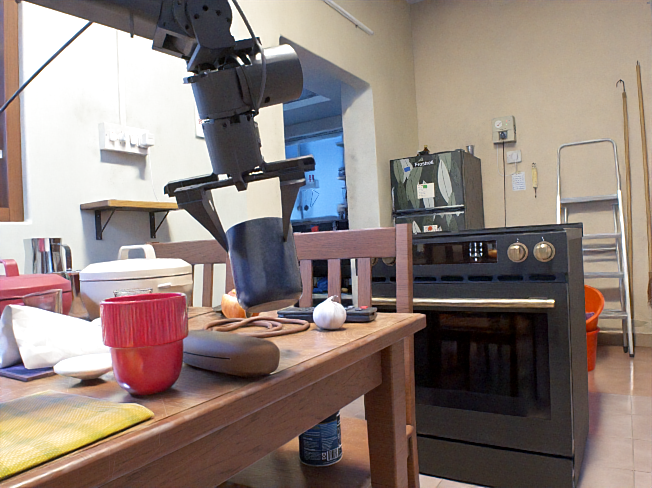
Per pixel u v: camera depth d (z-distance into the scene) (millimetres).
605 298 3606
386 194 3705
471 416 1687
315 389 642
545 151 3798
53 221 1529
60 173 1555
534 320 1568
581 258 2003
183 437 387
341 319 737
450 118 4192
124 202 1565
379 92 3686
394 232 1193
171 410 404
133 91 1809
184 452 450
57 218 1541
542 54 3781
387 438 815
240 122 510
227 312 871
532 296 1568
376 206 3595
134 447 348
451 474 1731
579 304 1846
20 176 1475
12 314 560
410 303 1165
